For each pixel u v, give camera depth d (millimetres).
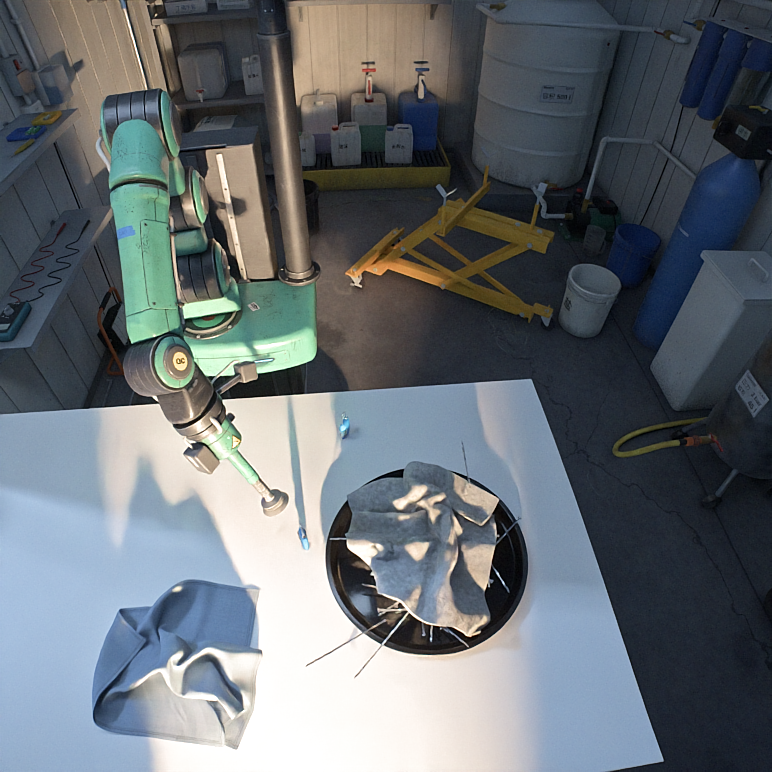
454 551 746
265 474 915
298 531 812
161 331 552
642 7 2458
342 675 686
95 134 2095
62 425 983
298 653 707
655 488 1789
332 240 2869
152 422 992
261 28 684
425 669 693
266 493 709
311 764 606
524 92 2655
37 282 1487
